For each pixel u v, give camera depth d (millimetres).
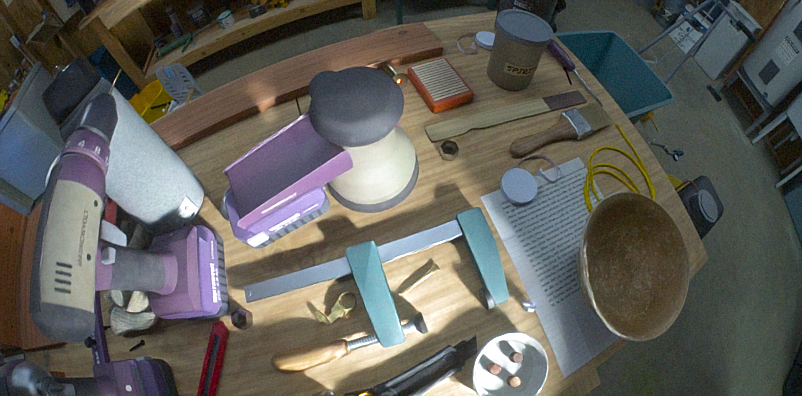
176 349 267
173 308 227
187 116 410
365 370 276
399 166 321
